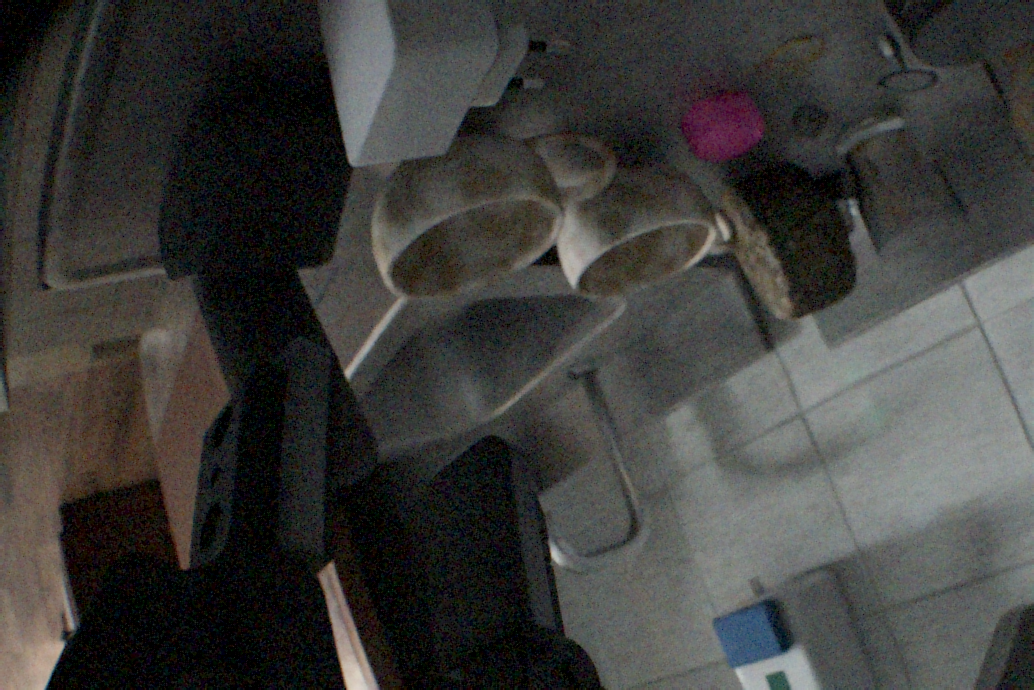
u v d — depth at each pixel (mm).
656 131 423
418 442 877
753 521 859
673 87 382
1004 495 687
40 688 4117
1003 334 647
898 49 386
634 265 507
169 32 175
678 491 910
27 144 771
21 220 921
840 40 383
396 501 1301
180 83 204
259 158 238
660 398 866
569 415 959
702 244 487
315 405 99
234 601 79
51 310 1231
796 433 798
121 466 2170
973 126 555
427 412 886
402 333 583
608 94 366
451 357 903
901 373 714
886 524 766
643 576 979
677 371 843
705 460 876
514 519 130
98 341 1472
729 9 324
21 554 2214
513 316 846
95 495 2231
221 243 247
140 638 64
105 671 59
